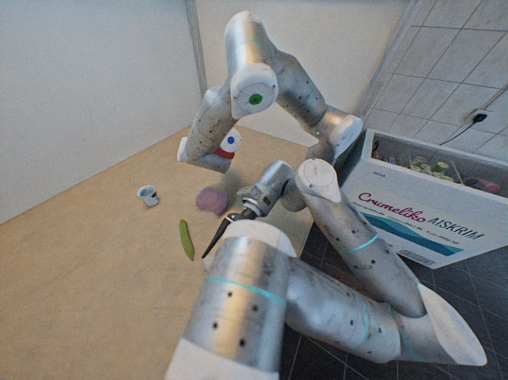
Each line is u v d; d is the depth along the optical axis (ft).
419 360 1.018
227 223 1.637
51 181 2.502
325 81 2.895
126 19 2.486
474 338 0.950
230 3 2.862
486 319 4.075
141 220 2.355
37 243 2.075
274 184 1.671
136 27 2.624
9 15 1.711
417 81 3.903
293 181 1.425
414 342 1.001
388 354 0.892
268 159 3.469
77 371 1.361
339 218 1.228
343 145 1.881
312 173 1.297
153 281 1.832
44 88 2.092
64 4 1.968
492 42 3.117
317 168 1.317
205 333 0.533
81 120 2.513
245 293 0.599
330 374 3.347
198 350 0.508
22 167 2.201
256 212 1.620
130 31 2.581
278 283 0.672
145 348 1.468
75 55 2.201
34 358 1.402
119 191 2.712
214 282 0.655
